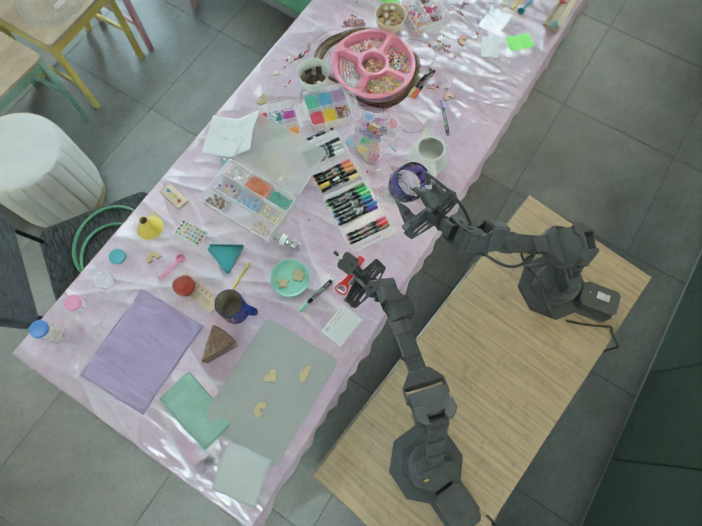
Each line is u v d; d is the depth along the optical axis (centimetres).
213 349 136.4
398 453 142.4
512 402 147.8
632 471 173.0
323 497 199.2
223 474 131.4
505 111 168.8
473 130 166.4
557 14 180.2
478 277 160.1
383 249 152.8
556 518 197.2
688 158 248.6
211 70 264.7
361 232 153.1
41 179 196.9
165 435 135.5
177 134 252.2
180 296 147.9
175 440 135.1
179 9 277.6
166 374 140.5
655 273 229.5
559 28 178.3
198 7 278.1
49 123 204.8
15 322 149.7
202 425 136.0
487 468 142.0
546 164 247.4
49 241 184.4
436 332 154.4
